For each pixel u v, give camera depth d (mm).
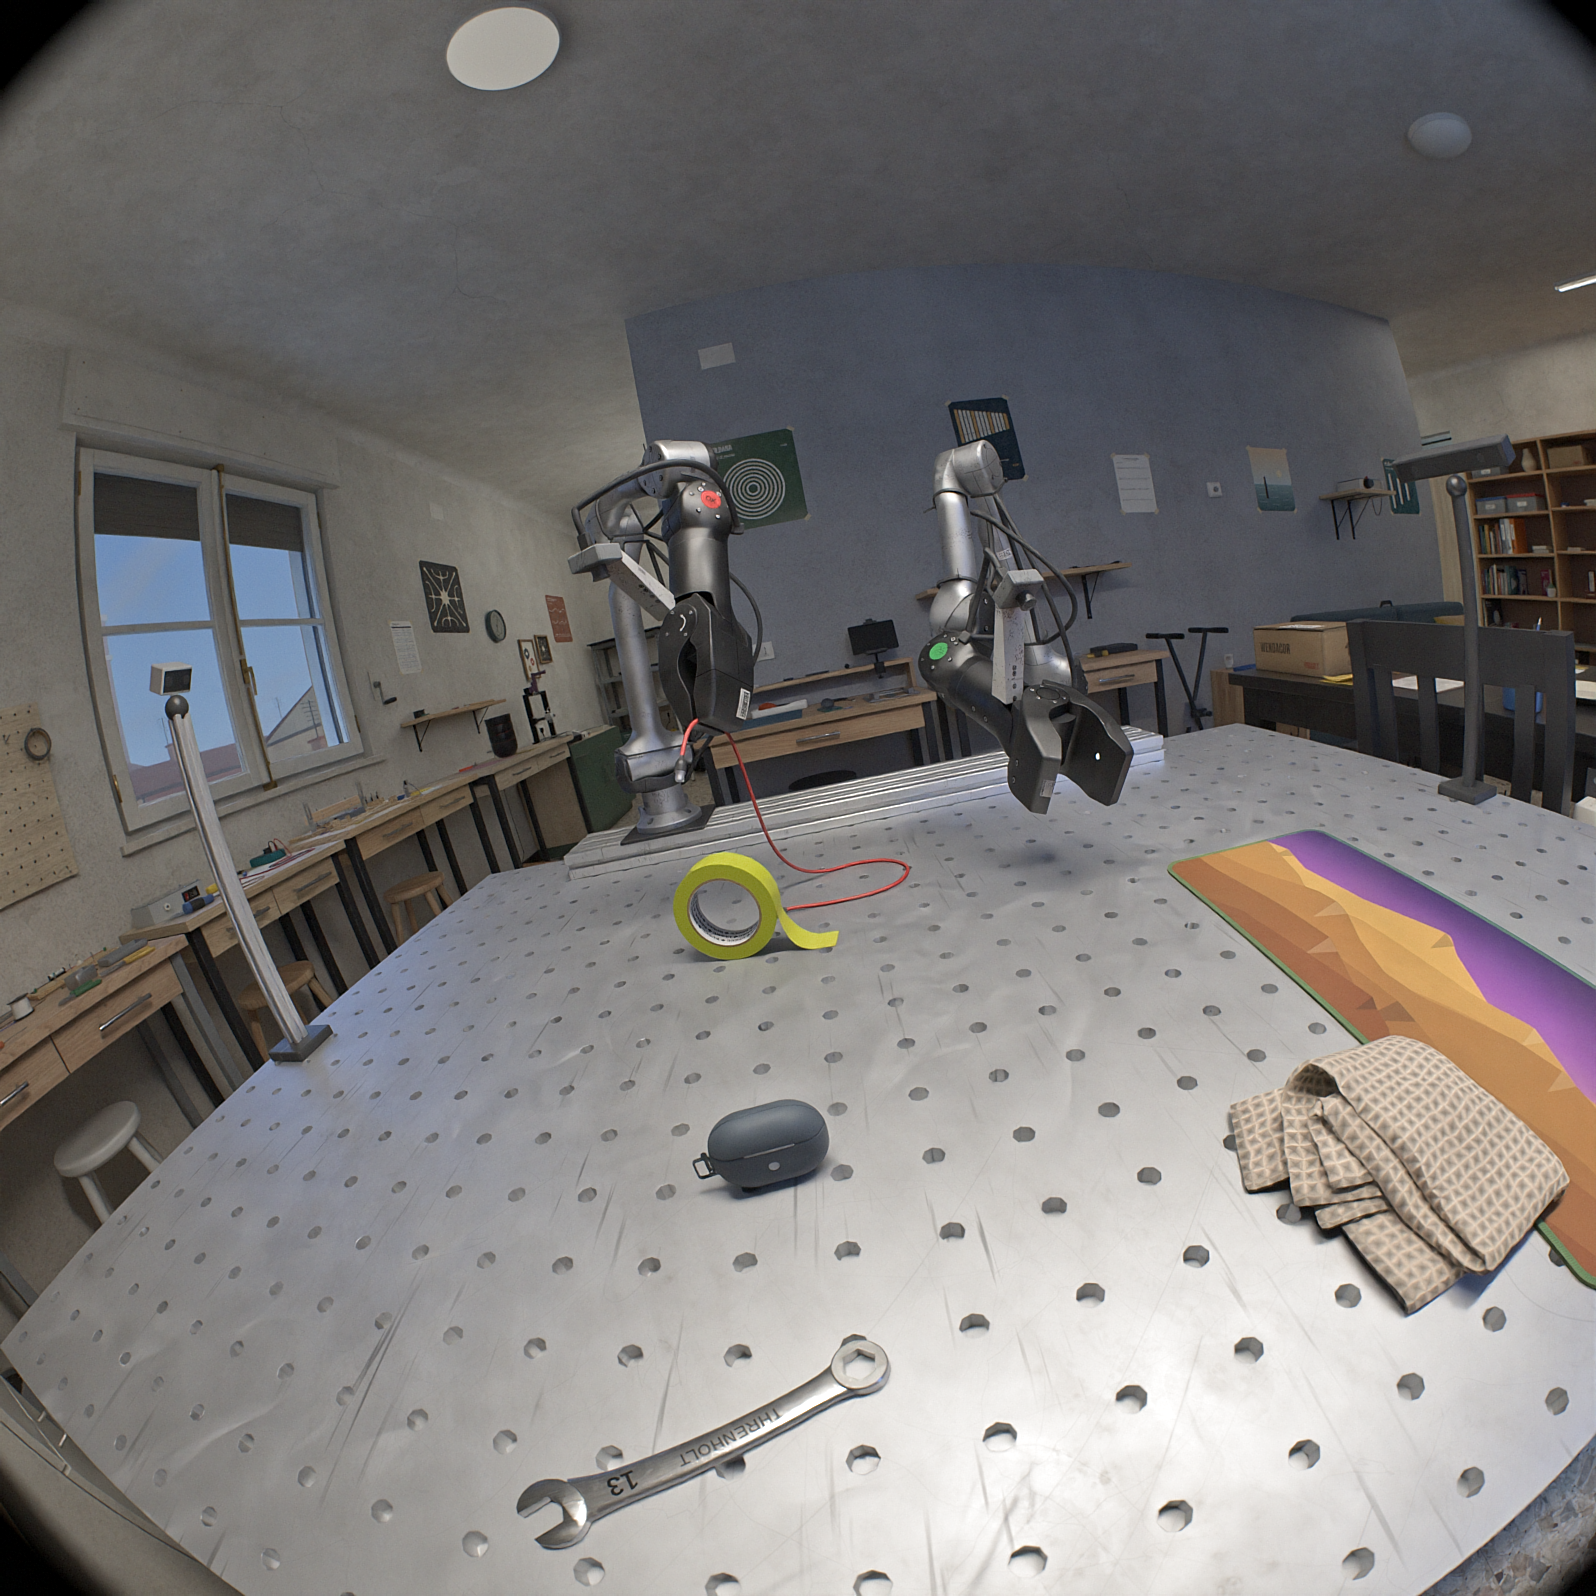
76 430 735
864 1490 127
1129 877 543
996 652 553
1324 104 698
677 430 2414
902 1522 112
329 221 947
